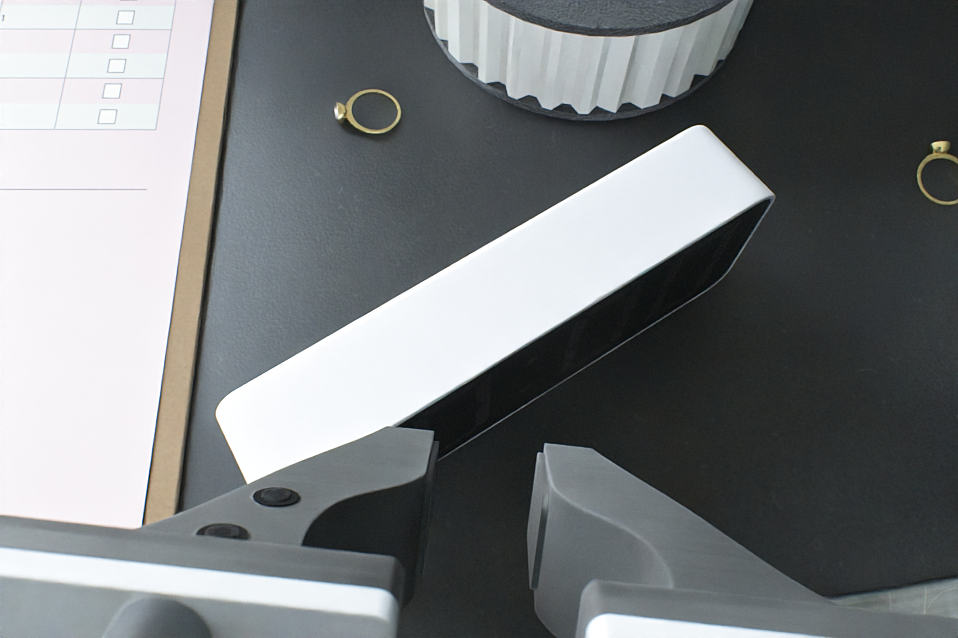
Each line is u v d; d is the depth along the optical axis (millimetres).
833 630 84
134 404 278
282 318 294
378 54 337
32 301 291
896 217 313
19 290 293
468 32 316
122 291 293
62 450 272
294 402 219
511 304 230
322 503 120
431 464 143
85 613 79
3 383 280
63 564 80
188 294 294
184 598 78
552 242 238
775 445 280
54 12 338
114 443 273
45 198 307
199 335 292
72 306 291
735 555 118
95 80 326
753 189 244
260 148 320
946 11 350
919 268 306
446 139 323
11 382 280
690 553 117
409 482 130
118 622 75
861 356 293
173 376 283
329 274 301
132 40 333
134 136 317
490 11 293
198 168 313
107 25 336
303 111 327
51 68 328
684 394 287
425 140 323
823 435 282
